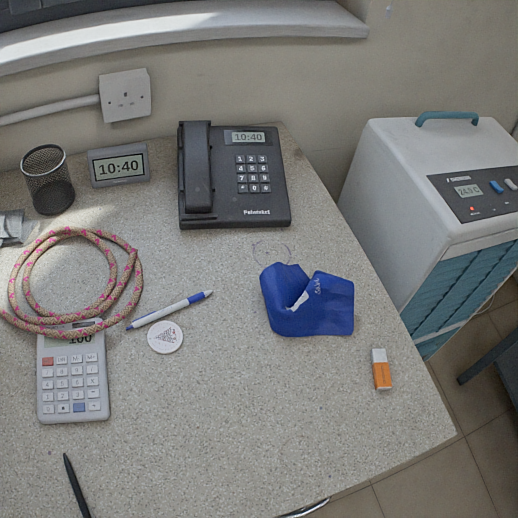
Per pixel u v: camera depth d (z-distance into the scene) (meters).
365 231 0.887
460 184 0.692
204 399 0.555
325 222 0.753
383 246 0.834
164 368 0.574
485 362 1.252
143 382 0.559
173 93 0.772
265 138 0.767
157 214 0.726
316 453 0.526
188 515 0.466
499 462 1.238
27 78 0.627
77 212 0.714
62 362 0.541
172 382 0.564
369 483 1.193
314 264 0.698
